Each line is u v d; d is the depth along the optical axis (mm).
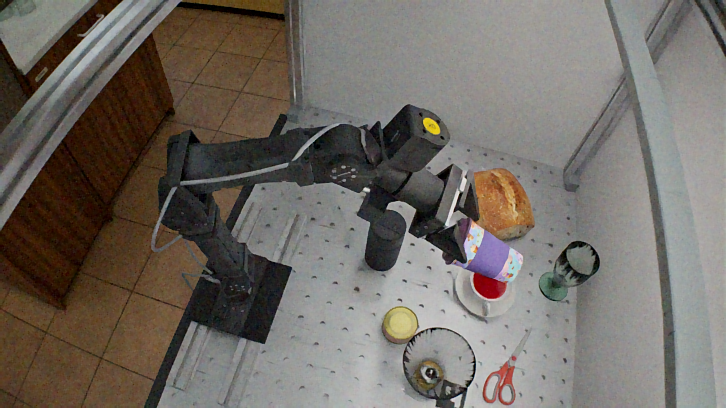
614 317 822
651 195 342
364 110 1293
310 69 1214
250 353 886
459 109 1193
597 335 873
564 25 898
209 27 2784
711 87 630
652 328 675
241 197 1148
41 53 1251
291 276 1032
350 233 1104
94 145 1687
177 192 546
